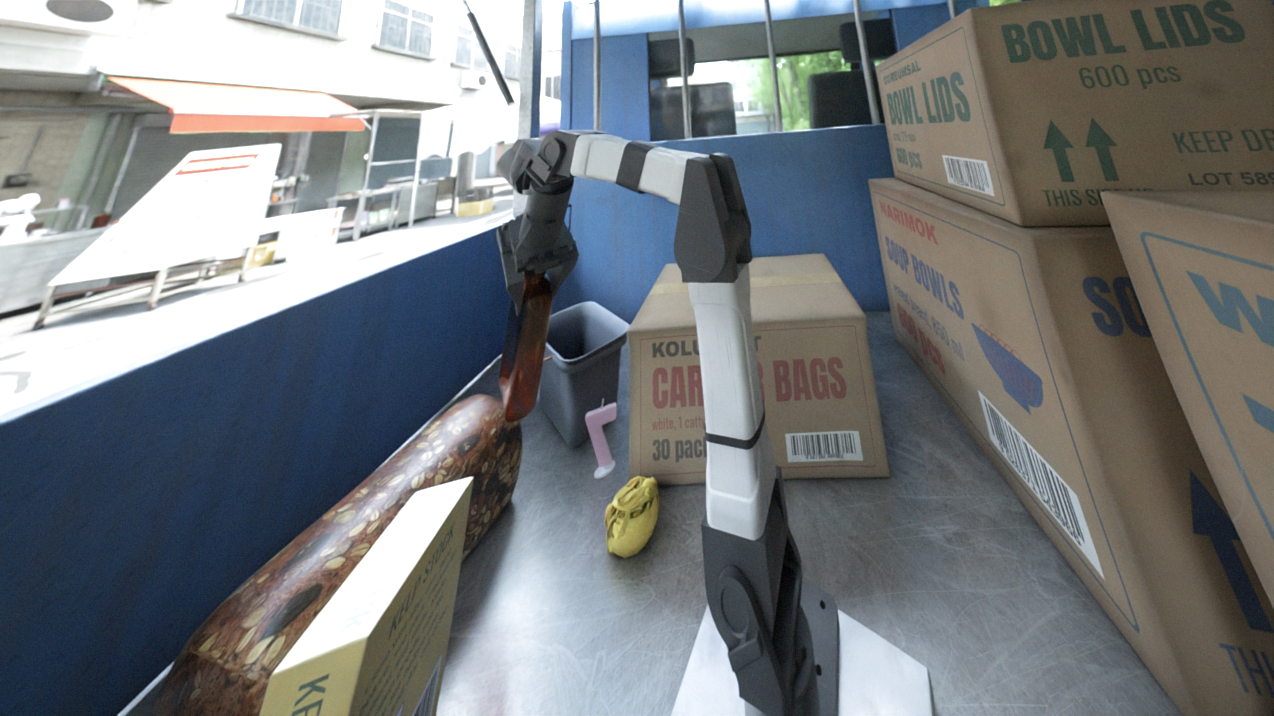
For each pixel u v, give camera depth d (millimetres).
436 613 358
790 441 535
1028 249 419
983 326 514
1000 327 482
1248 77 446
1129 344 394
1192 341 312
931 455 552
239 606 388
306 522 549
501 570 468
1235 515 314
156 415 435
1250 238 269
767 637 302
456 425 527
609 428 642
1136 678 372
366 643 296
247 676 356
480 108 7447
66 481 397
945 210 572
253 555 506
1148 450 377
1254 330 276
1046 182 450
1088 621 400
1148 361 391
